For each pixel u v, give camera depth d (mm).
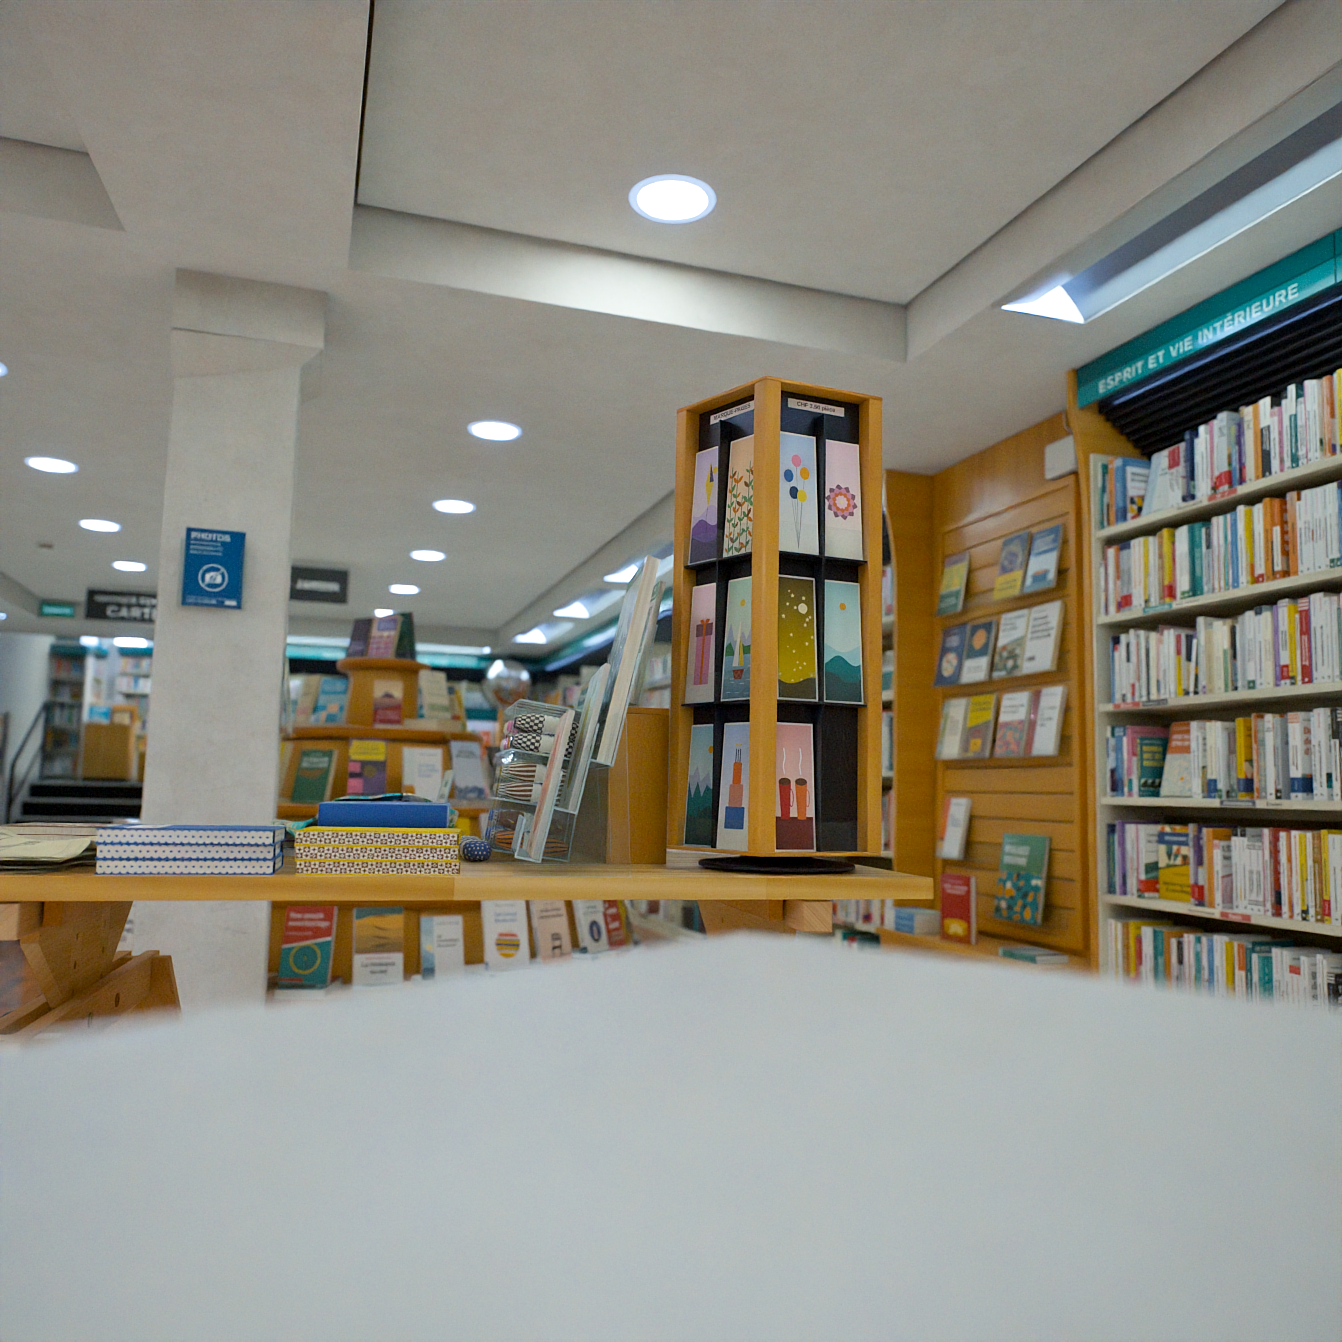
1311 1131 237
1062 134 2492
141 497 5881
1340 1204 194
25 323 3227
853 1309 150
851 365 3406
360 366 3502
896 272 3166
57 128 2554
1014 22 2136
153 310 3118
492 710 7225
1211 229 2611
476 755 4201
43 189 2625
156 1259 161
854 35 2182
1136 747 3162
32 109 2483
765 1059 290
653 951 480
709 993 383
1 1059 273
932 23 2143
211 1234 171
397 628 4434
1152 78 2292
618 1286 156
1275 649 2722
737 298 3206
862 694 1641
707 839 1643
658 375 3523
